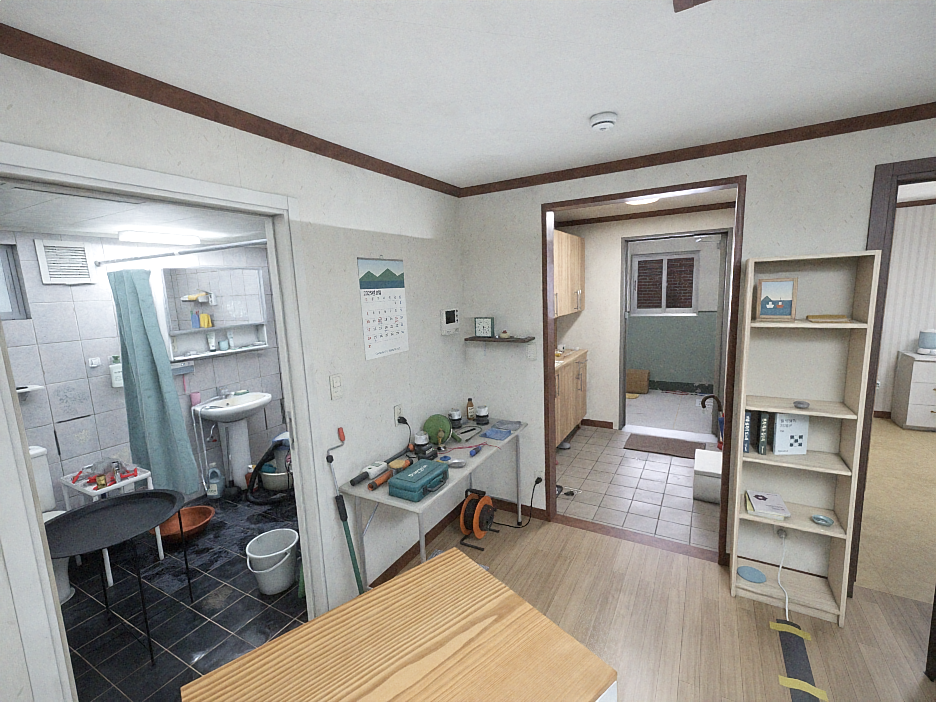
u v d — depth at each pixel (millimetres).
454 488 3039
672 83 1464
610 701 946
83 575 2628
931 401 4269
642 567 2468
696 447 4141
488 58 1249
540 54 1240
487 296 2941
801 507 2190
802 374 2133
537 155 2206
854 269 1979
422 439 2366
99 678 1914
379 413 2309
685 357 6106
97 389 2955
